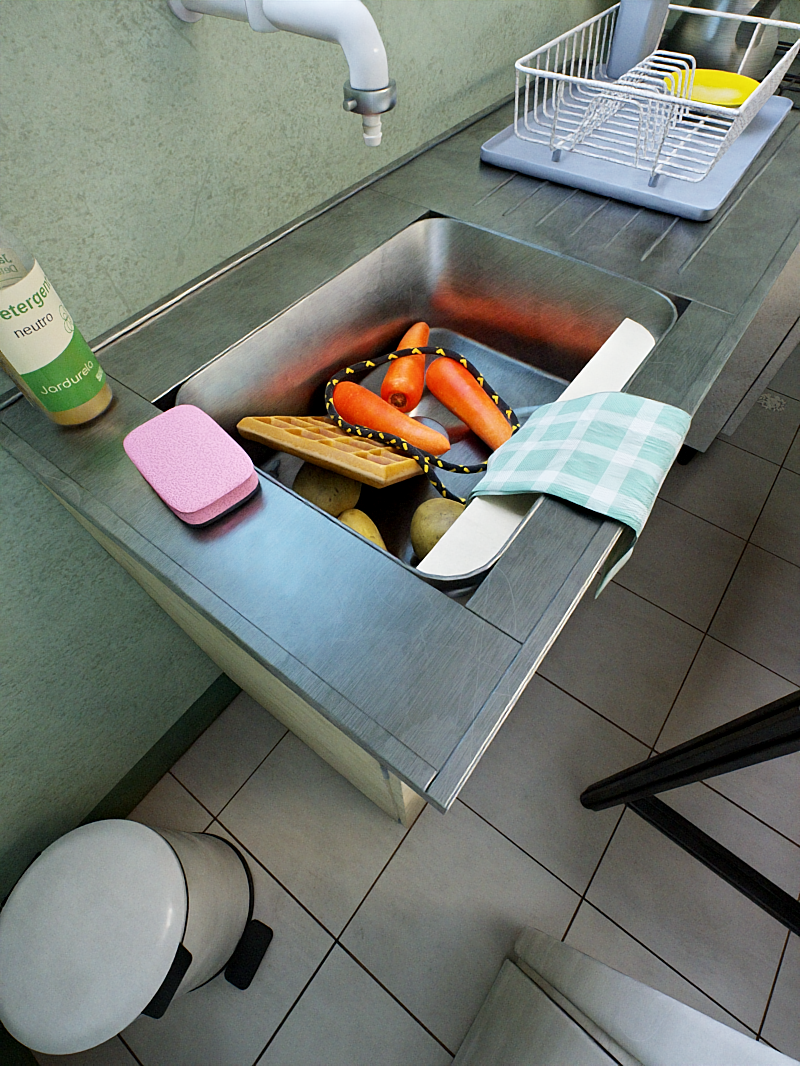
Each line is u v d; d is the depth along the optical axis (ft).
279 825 3.383
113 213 1.537
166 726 3.278
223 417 1.753
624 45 2.559
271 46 1.658
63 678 2.338
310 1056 2.766
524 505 1.454
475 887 3.177
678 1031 1.171
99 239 1.542
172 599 1.727
